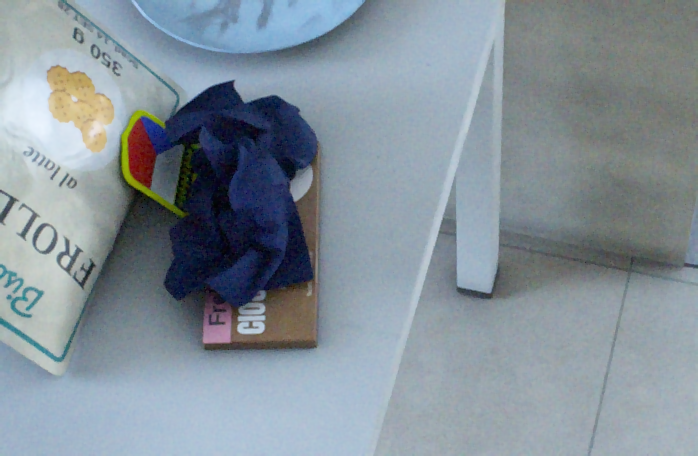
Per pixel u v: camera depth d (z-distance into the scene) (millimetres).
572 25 1749
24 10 1172
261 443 1139
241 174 1157
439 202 1234
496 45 1658
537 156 1953
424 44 1305
